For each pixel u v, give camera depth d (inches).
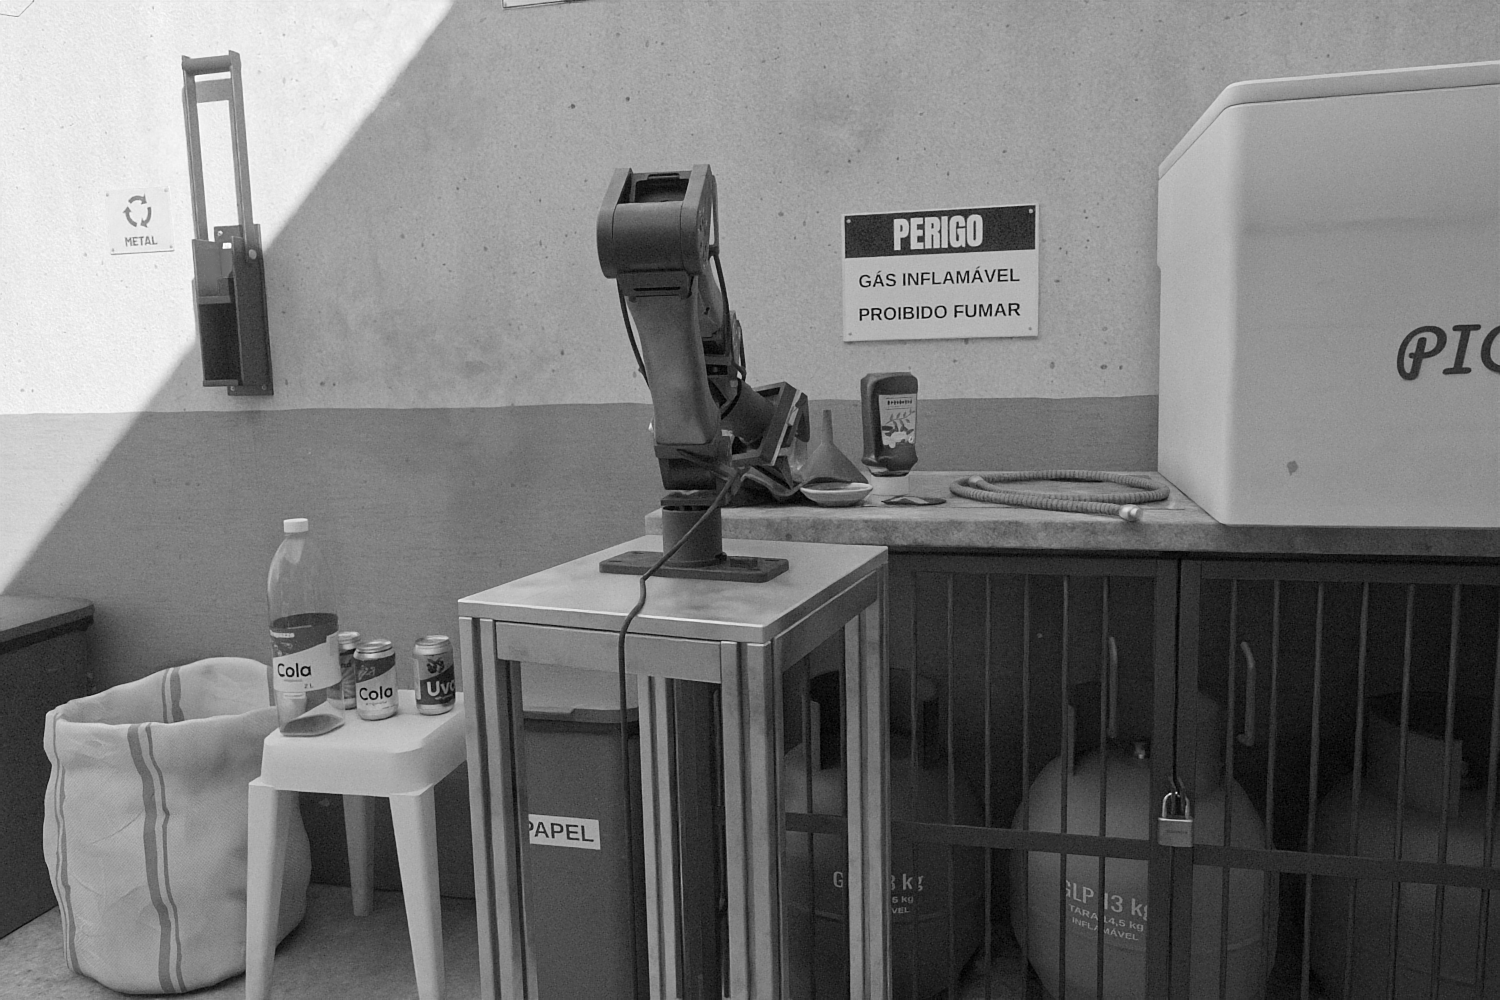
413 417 78.03
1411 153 41.90
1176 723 49.48
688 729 56.21
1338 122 42.37
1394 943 48.48
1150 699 63.05
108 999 70.17
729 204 70.50
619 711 61.41
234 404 81.56
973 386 68.21
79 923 70.00
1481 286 42.11
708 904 56.17
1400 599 63.79
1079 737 62.80
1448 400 42.91
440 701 70.36
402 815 64.64
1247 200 43.50
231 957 70.62
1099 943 51.76
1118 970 54.83
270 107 77.67
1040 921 57.95
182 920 68.95
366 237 77.14
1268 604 65.60
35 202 83.60
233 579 83.57
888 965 49.60
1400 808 47.71
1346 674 65.03
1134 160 64.28
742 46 69.01
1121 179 64.59
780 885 36.49
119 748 66.99
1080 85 64.48
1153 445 66.04
